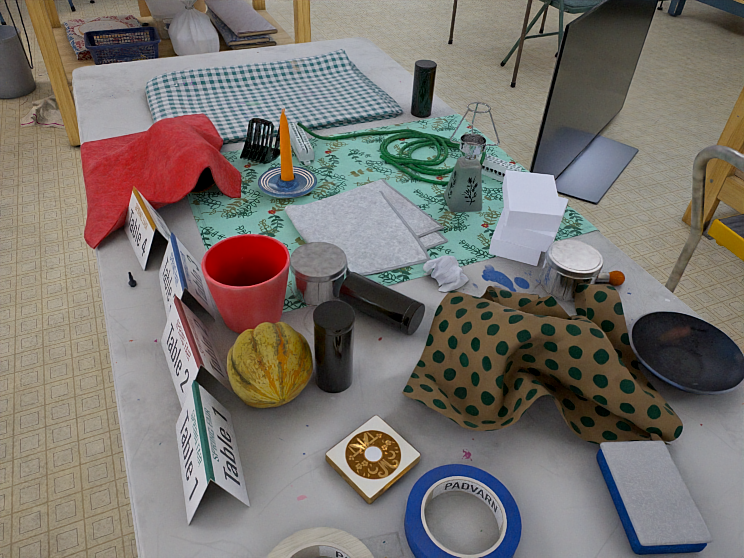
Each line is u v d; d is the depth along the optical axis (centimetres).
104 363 166.4
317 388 70.6
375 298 77.0
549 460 64.4
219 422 62.8
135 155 101.8
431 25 401.3
